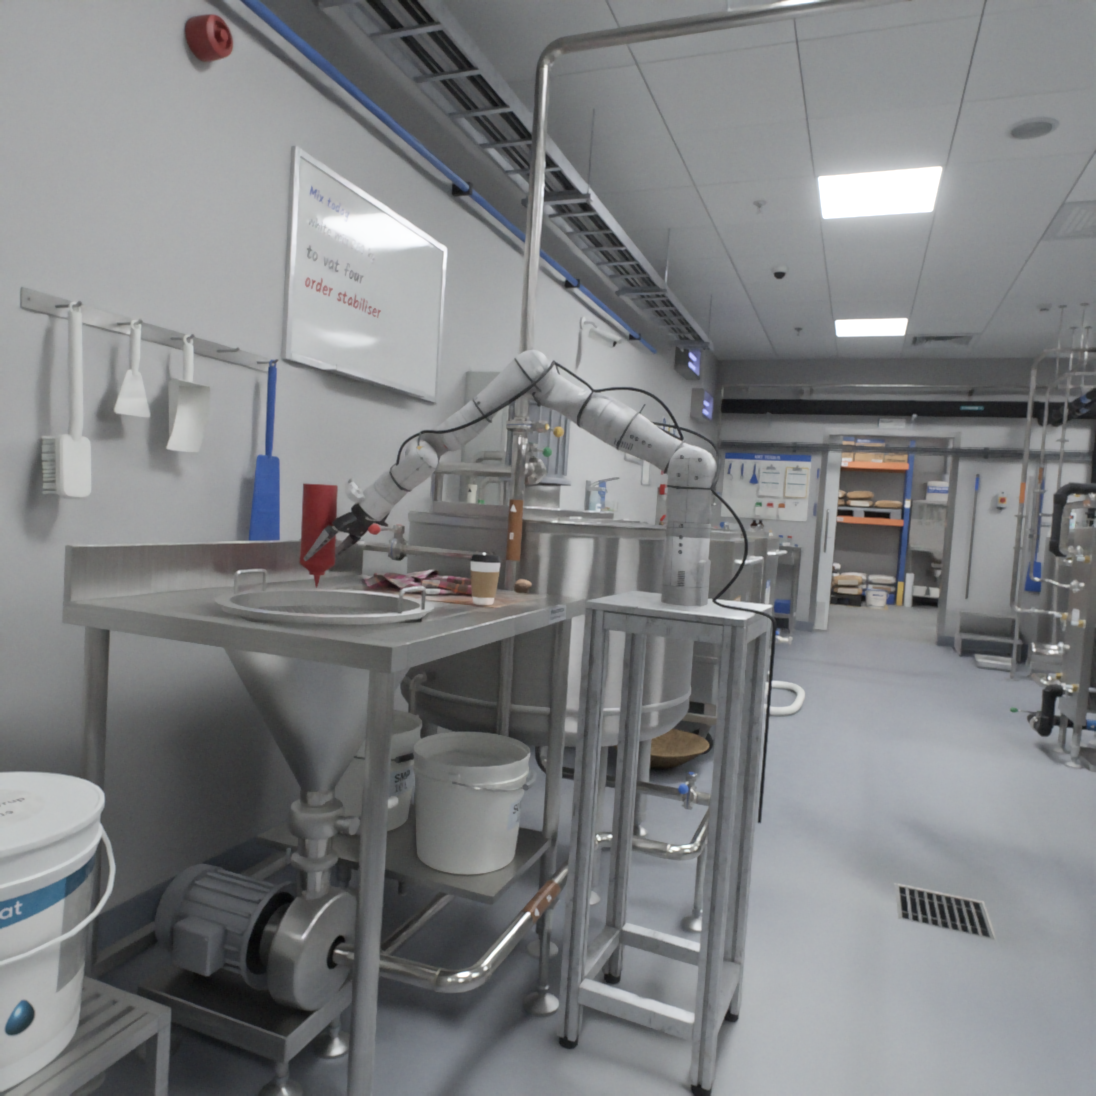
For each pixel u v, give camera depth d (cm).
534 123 207.9
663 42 300.0
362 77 257.8
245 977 150.9
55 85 163.9
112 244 178.8
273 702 141.3
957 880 262.5
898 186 411.7
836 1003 190.4
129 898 197.1
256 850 238.5
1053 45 286.7
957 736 450.7
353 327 261.6
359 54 255.4
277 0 220.2
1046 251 491.0
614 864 191.4
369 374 263.5
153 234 188.7
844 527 1336.1
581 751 165.5
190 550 167.5
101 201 175.5
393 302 282.1
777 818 307.5
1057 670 640.6
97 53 172.0
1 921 104.4
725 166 401.8
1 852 103.0
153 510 194.8
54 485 167.0
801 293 613.1
